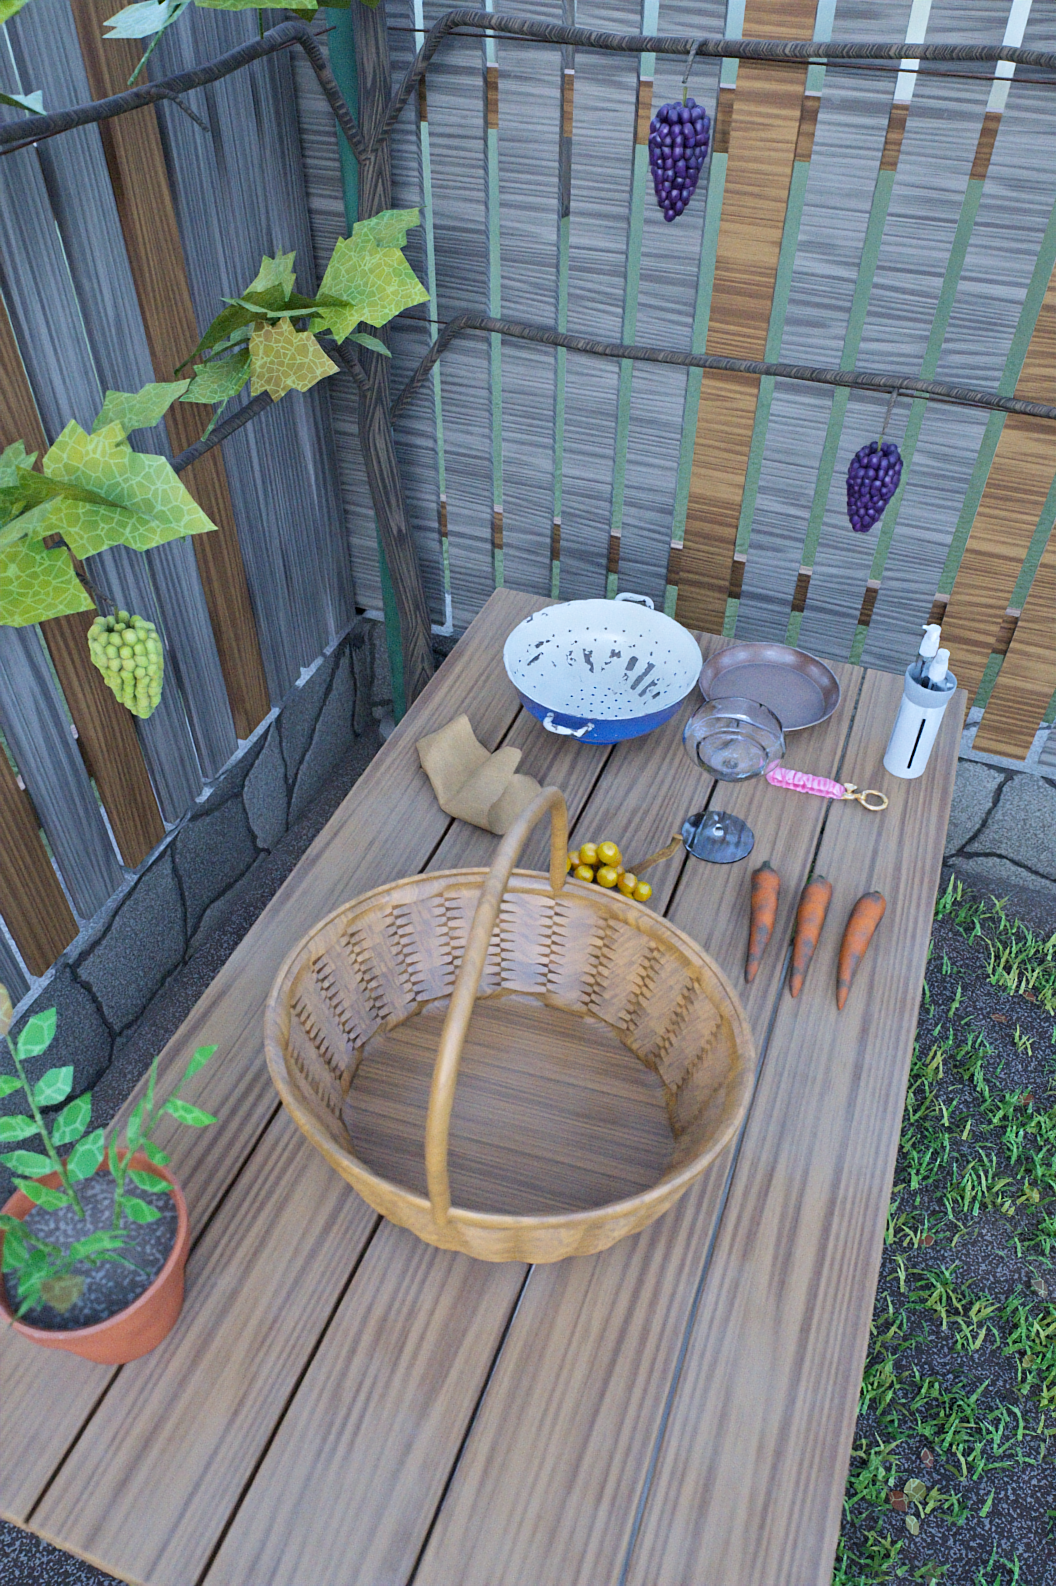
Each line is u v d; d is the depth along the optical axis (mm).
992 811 2119
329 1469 801
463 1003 720
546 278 1772
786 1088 1027
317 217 1845
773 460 1830
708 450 1860
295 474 1990
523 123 1636
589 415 1897
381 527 1998
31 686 1492
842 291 1626
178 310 1581
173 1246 796
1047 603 1818
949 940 2109
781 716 1406
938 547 1824
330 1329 871
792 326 1683
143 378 1548
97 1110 1842
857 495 1605
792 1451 811
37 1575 1379
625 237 1688
